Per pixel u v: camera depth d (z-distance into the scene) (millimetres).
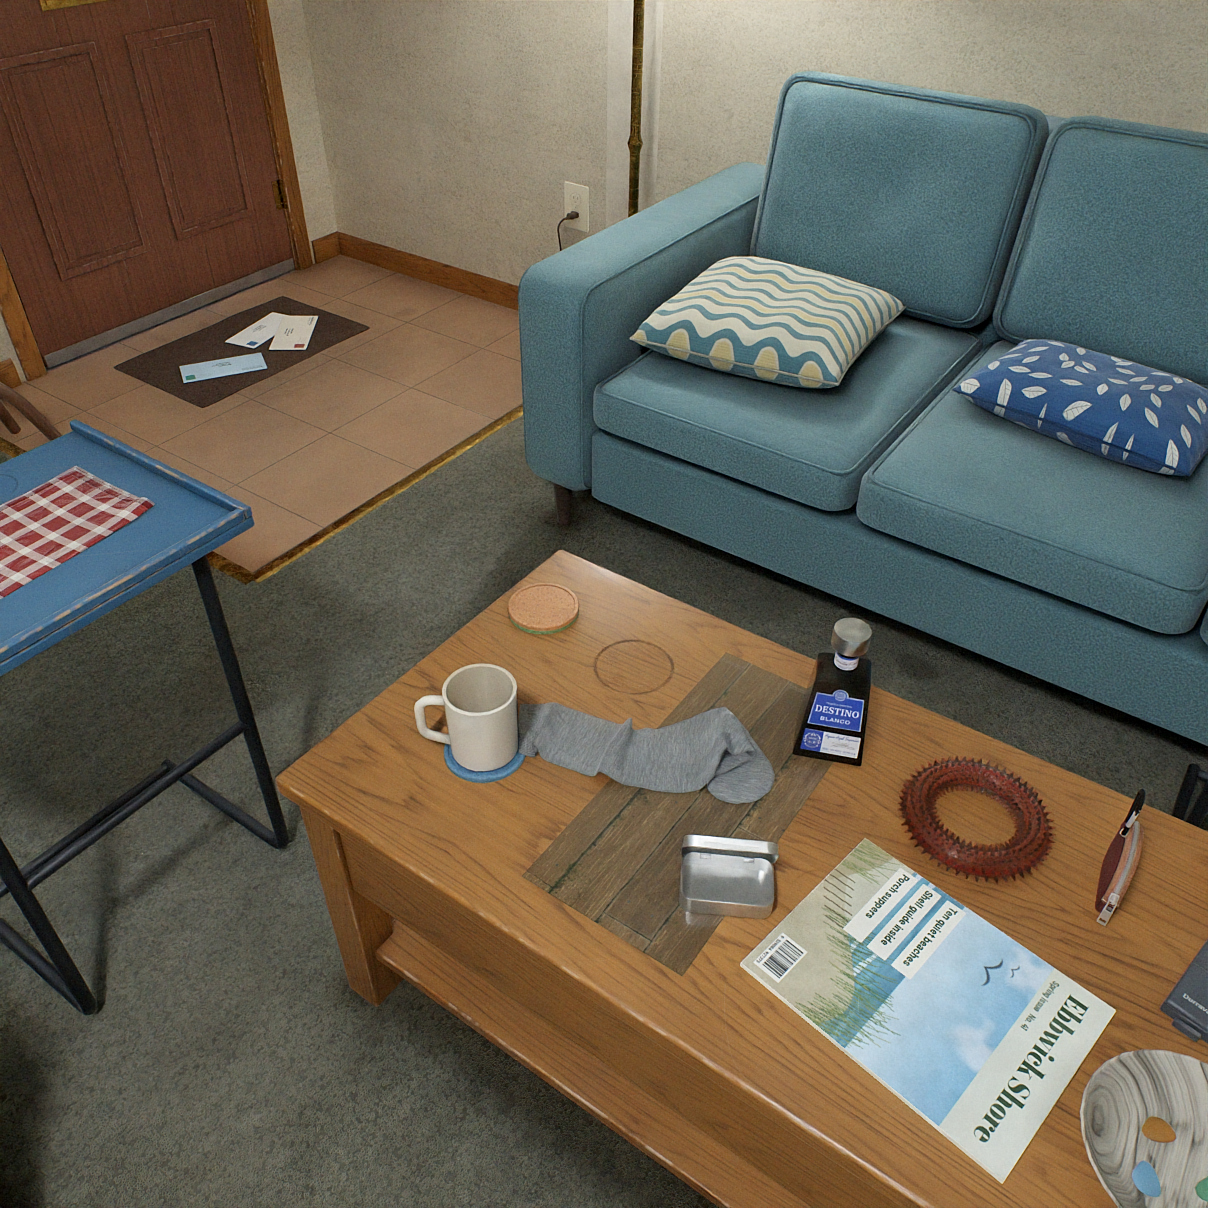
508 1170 1263
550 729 1204
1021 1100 881
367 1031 1398
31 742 1796
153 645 1994
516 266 3129
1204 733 1617
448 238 3232
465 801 1134
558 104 2746
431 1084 1343
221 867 1600
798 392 1929
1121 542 1557
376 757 1182
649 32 2493
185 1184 1247
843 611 2095
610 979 971
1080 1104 885
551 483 2450
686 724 1221
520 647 1329
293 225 3337
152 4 2720
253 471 2477
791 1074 903
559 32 2632
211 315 3155
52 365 2863
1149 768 1777
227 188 3104
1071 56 2016
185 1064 1360
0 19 2442
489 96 2860
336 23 3039
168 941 1500
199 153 2986
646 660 1313
